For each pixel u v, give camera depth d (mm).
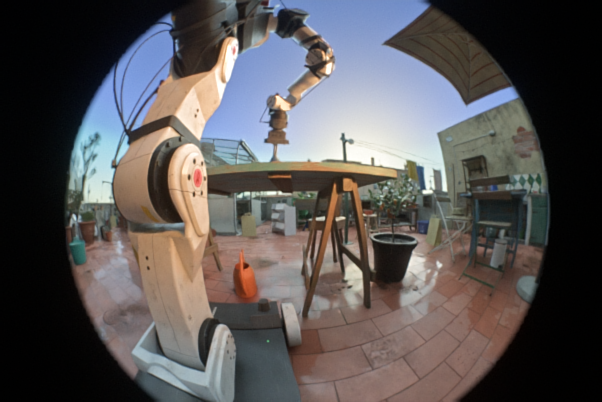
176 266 143
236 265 816
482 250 762
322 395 153
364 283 622
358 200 581
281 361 217
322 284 942
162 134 99
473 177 1439
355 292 800
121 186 65
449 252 1095
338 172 518
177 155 114
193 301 163
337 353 345
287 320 384
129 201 79
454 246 1228
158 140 94
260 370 175
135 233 113
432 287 622
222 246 1796
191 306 151
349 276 1041
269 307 407
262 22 123
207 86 149
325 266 1276
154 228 147
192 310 149
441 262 930
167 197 118
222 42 97
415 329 353
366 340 389
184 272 162
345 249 1039
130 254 699
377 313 556
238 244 1976
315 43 226
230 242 2056
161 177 106
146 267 112
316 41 225
